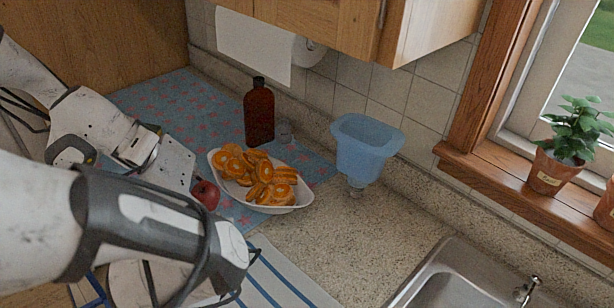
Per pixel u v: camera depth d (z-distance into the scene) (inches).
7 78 21.00
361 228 32.82
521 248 28.56
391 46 17.00
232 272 15.27
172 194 14.36
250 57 31.38
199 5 48.80
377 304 26.86
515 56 24.57
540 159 24.43
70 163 23.38
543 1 23.13
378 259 30.20
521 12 21.20
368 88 34.06
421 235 32.47
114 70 48.73
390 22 16.41
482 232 30.95
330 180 37.69
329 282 28.23
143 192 11.93
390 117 33.71
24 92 42.28
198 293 15.27
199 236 13.83
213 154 36.60
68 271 9.48
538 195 25.54
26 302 27.72
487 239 30.85
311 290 27.34
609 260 23.71
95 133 23.04
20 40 38.16
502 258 30.45
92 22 43.14
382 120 34.60
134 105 47.19
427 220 33.97
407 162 34.45
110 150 24.07
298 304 26.34
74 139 22.74
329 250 30.71
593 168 26.85
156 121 44.42
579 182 26.64
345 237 31.91
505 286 28.25
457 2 19.39
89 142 23.42
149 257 11.74
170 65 55.25
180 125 43.96
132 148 23.75
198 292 15.23
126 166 25.25
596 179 26.38
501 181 26.59
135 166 26.04
